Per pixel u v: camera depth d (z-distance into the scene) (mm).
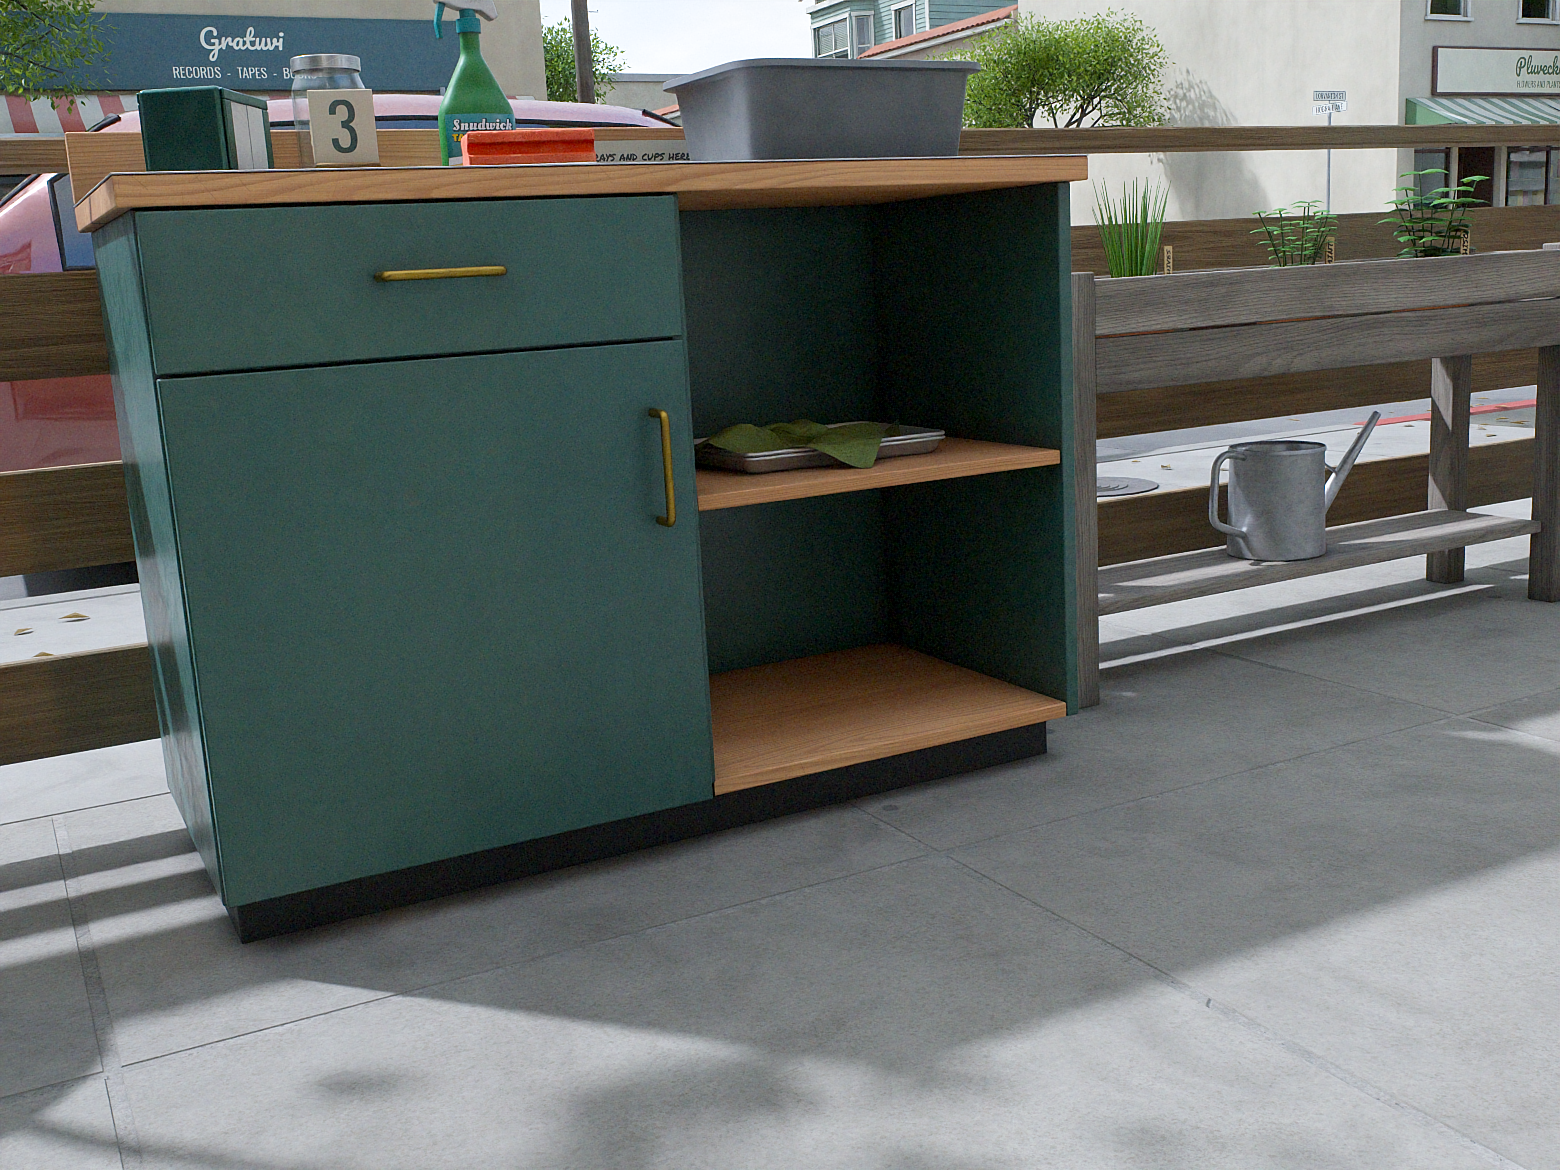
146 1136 1367
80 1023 1591
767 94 2016
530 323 1743
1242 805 2026
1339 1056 1389
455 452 1724
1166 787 2110
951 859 1902
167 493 1609
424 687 1748
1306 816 1974
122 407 1928
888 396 2534
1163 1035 1444
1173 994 1522
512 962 1678
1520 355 3442
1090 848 1908
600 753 1864
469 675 1771
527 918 1793
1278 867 1818
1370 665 2656
